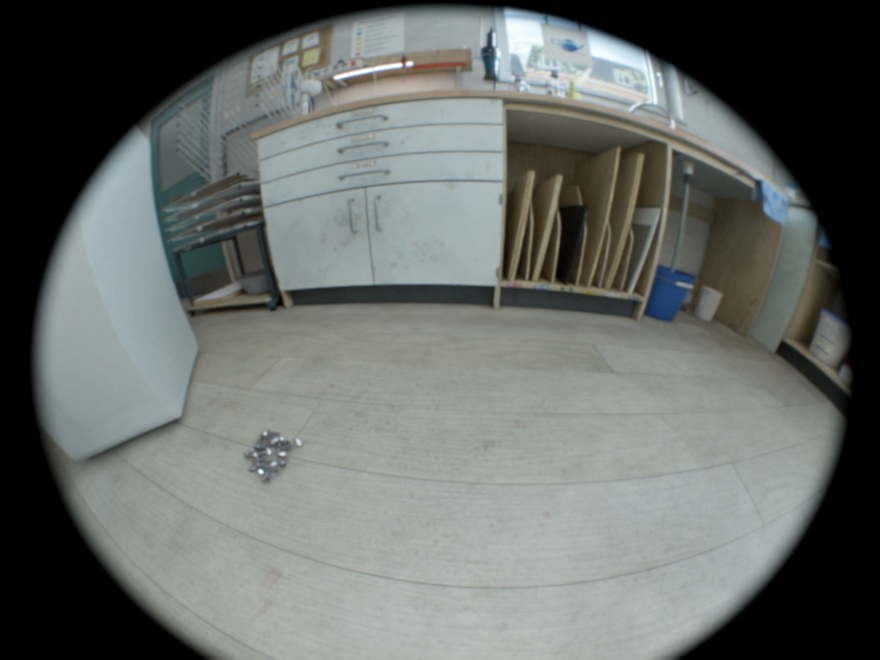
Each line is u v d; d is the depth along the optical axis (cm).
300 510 29.4
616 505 28.7
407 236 80.1
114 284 23.9
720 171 43.8
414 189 69.6
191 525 22.8
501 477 35.4
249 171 66.6
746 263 72.7
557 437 41.7
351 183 68.9
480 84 70.2
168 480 28.5
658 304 89.0
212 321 99.7
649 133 43.6
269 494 31.0
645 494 29.2
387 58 50.6
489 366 61.6
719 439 35.1
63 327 14.9
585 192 83.8
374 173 66.5
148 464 30.0
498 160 60.8
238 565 19.9
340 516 29.4
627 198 66.2
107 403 25.6
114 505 19.2
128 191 23.1
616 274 87.9
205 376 58.2
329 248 84.5
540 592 19.7
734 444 32.9
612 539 24.3
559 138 75.4
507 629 16.0
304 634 13.9
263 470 34.0
